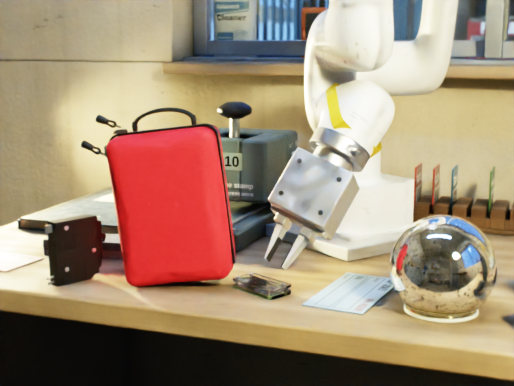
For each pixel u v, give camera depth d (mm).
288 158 1401
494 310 956
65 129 1739
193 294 1016
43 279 1079
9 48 1753
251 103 1582
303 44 1623
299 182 1029
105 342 1638
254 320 924
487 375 838
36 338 1419
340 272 1109
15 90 1766
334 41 1034
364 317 932
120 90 1677
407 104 1478
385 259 1174
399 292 930
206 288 1040
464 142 1455
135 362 1732
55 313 1015
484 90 1427
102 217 1363
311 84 1090
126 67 1663
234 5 1783
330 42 1040
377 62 1026
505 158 1435
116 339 1679
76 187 1755
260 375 1633
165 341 1697
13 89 1768
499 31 1452
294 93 1549
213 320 939
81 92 1710
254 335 923
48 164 1769
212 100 1610
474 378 1482
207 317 941
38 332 1424
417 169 1373
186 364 1689
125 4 1640
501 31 1451
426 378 1514
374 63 1026
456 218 928
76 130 1730
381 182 1249
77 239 1057
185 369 1692
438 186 1403
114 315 985
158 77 1642
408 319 926
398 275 921
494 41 1458
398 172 1505
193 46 1708
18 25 1736
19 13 1730
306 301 983
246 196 1319
